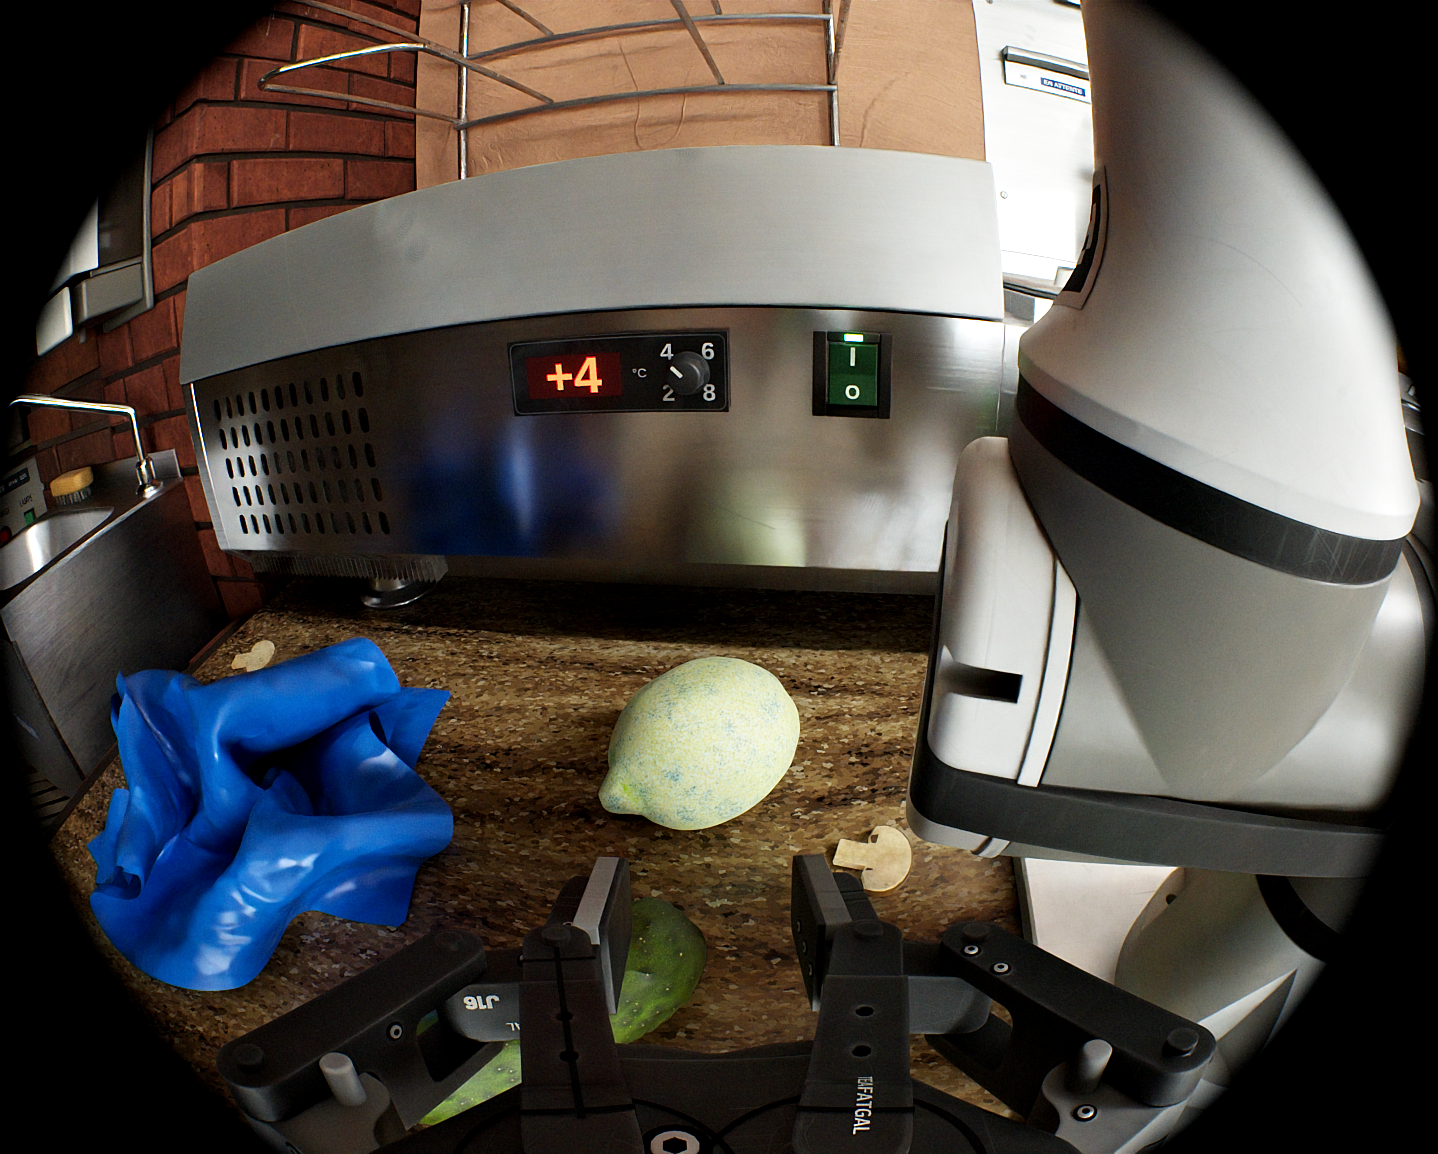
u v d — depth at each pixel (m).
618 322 0.305
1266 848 0.078
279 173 0.435
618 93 0.612
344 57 0.301
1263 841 0.077
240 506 0.388
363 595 0.485
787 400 0.315
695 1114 0.057
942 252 0.274
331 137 0.491
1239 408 0.061
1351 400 0.051
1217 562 0.068
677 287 0.294
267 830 0.199
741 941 0.240
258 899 0.183
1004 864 0.262
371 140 0.562
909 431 0.313
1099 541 0.084
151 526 0.430
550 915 0.117
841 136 0.613
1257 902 0.127
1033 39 0.497
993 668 0.095
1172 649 0.078
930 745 0.104
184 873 0.230
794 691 0.387
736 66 0.583
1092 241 0.084
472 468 0.353
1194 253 0.062
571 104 0.593
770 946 0.237
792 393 0.313
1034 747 0.093
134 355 0.420
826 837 0.288
